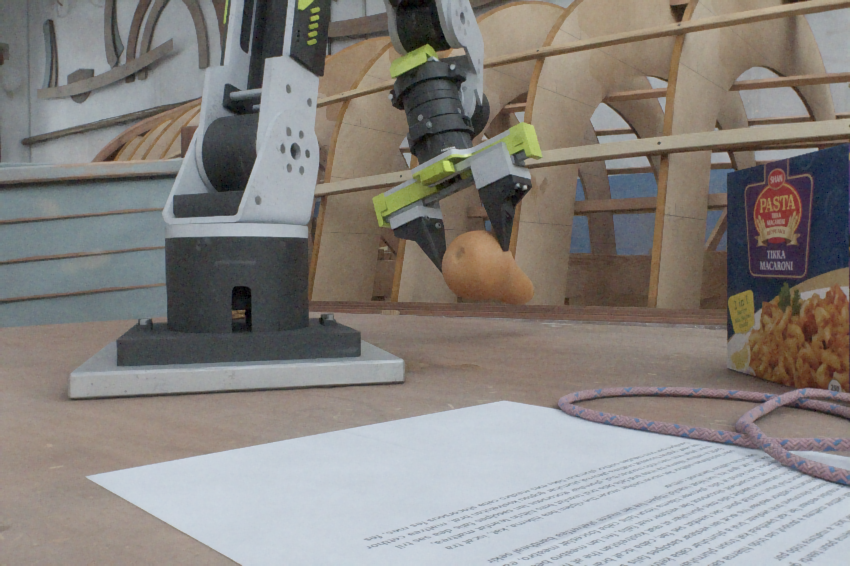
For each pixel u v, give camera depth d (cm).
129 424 35.5
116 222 170.9
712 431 30.7
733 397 40.2
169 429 34.3
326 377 45.6
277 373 44.8
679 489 24.4
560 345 68.0
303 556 19.1
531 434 32.5
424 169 75.2
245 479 26.0
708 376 48.8
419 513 22.3
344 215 286.5
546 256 234.1
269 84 51.6
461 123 75.2
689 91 210.0
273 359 46.9
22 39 1227.1
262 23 58.9
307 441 31.6
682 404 39.2
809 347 42.3
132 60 1026.3
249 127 51.9
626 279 289.4
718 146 186.0
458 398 41.6
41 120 1212.0
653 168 427.8
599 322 189.7
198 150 53.6
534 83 228.2
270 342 46.9
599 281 269.8
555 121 238.6
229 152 52.3
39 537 20.7
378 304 245.4
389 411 38.1
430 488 24.8
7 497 24.3
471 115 81.5
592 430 33.2
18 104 1222.7
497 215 72.4
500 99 294.1
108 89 1086.3
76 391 42.0
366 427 34.2
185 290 49.2
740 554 19.0
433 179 74.7
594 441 31.1
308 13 54.9
